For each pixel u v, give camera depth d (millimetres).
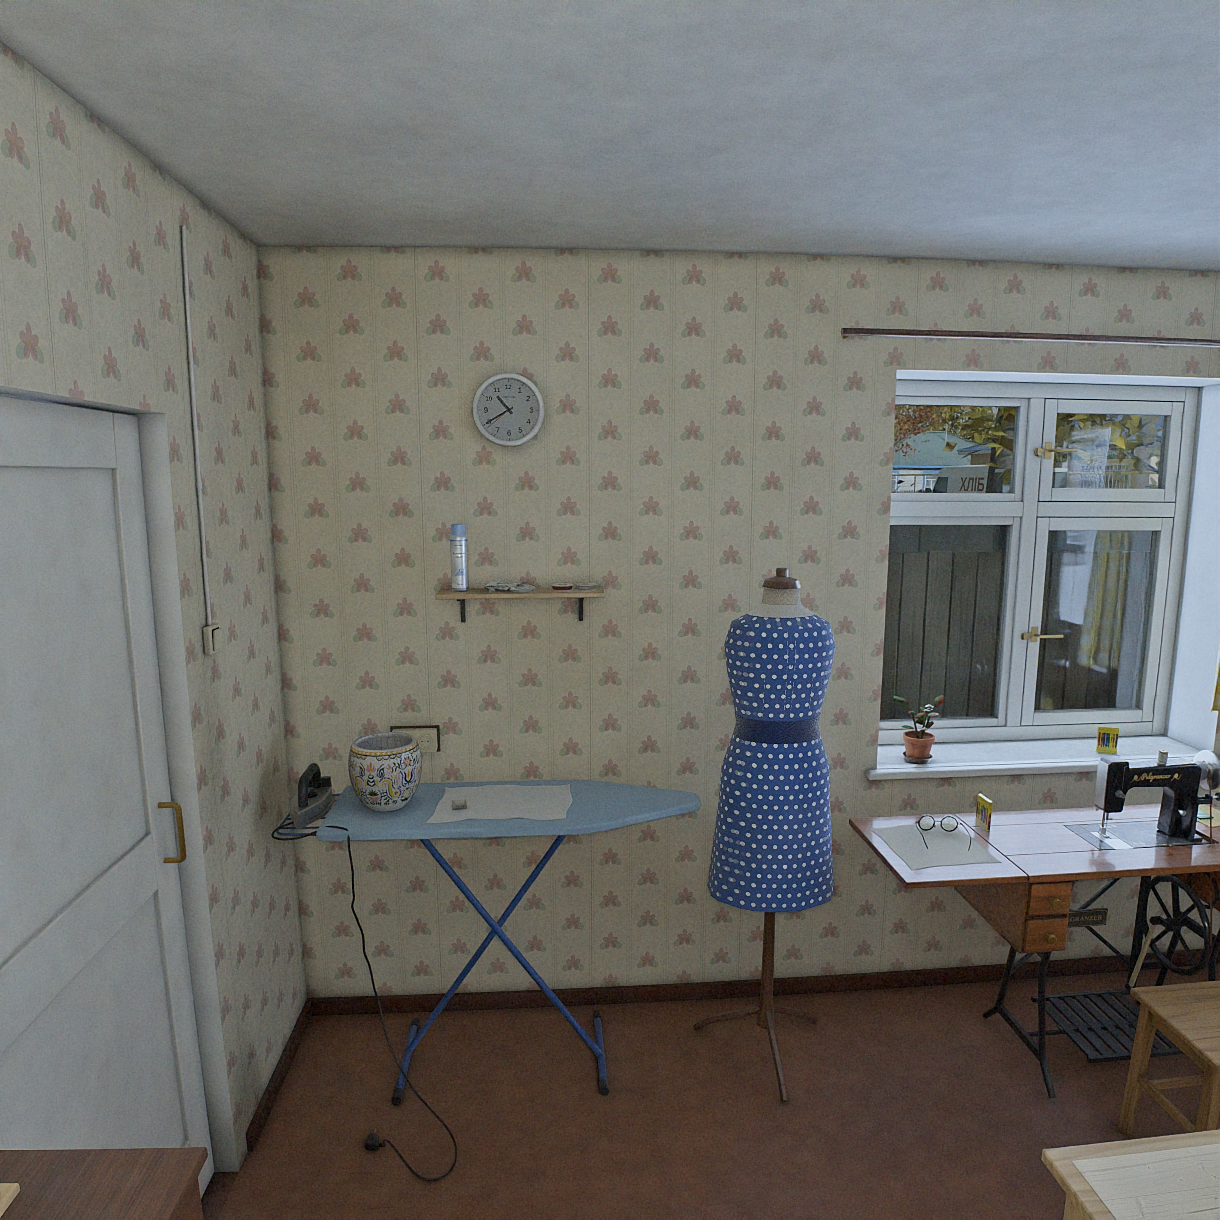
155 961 1883
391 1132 2295
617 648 2702
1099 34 1239
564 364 2548
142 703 1833
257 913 2360
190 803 1977
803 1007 2862
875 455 2666
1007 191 1956
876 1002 2883
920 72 1381
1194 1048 1976
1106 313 2648
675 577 2680
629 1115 2366
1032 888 2253
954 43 1282
